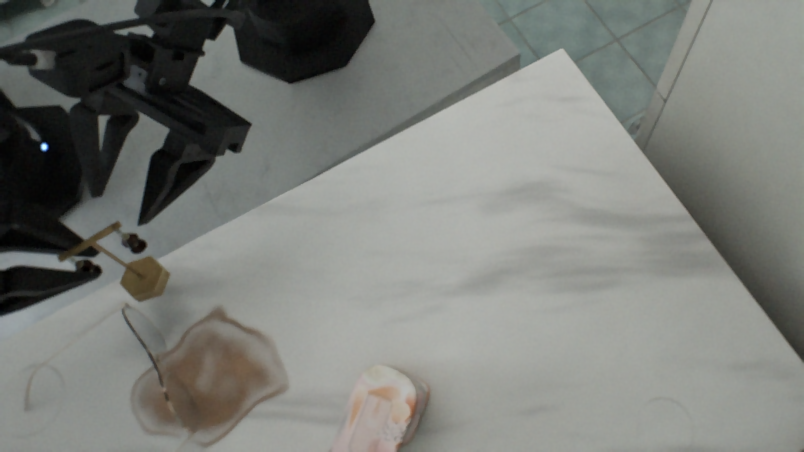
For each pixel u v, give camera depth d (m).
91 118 0.500
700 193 0.712
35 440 0.589
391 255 0.644
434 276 0.632
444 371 0.593
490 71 0.922
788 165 0.542
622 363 0.586
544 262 0.631
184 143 0.487
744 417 0.560
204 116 0.478
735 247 0.698
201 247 0.660
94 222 0.857
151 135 0.910
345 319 0.619
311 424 0.580
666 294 0.610
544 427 0.567
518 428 0.568
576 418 0.568
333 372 0.598
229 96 0.930
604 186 0.661
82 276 0.505
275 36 0.913
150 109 0.494
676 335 0.593
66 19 1.012
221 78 0.945
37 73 0.409
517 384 0.584
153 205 0.506
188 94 0.512
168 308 0.635
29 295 0.462
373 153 0.695
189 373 0.605
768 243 0.632
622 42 1.673
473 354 0.598
